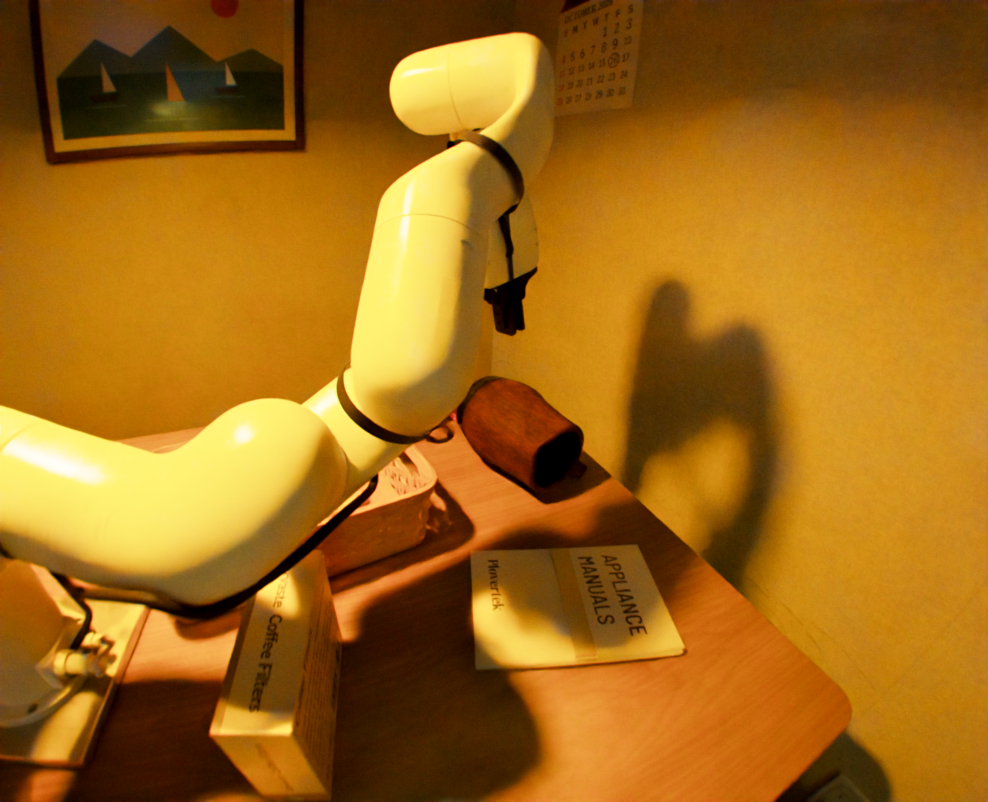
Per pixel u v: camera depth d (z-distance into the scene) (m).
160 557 0.182
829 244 0.514
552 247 1.120
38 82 0.677
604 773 0.306
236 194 1.005
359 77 1.001
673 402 0.829
